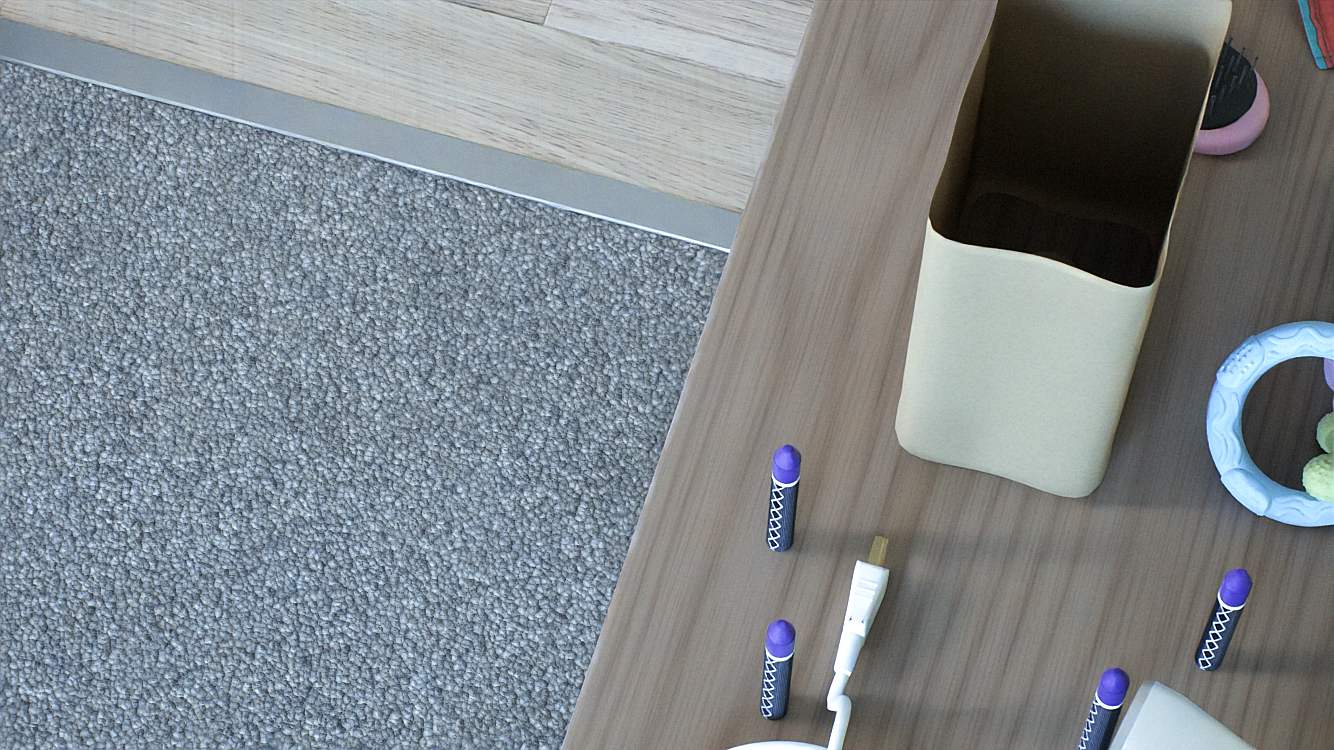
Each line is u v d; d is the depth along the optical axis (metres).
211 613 2.359
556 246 2.509
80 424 2.430
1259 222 1.570
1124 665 1.460
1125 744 1.146
